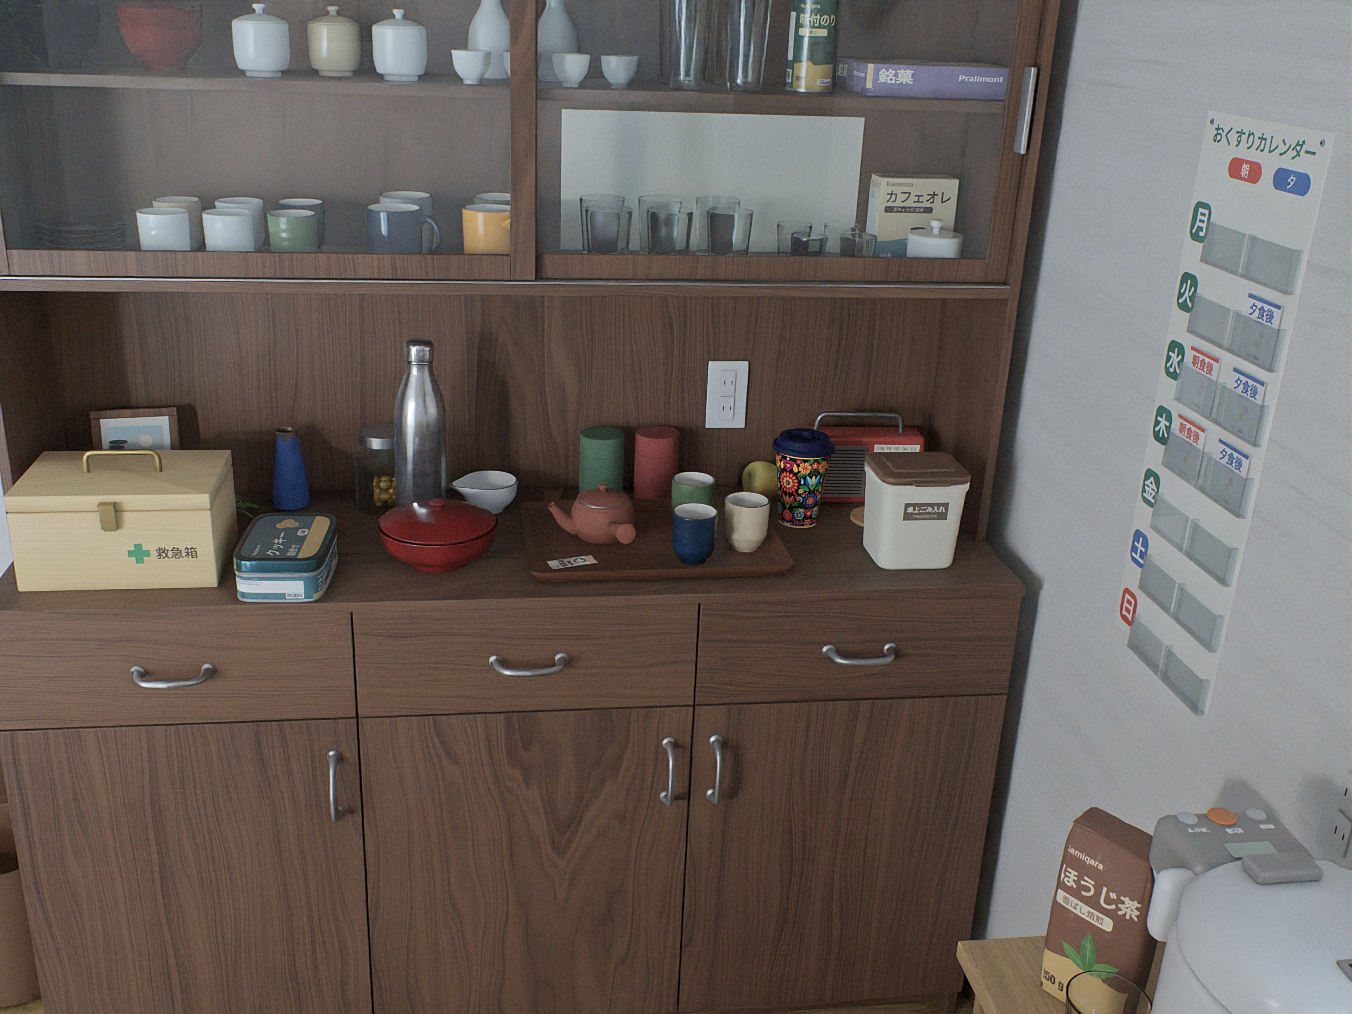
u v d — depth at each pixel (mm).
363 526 2125
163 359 2144
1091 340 1889
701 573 1978
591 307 2208
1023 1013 1373
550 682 1965
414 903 2078
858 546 2127
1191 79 1618
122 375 2144
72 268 1819
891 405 2348
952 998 2331
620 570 1951
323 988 2114
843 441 2250
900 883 2195
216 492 1895
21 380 1958
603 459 2216
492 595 1906
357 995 2128
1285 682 1449
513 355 2221
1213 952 1058
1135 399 1766
